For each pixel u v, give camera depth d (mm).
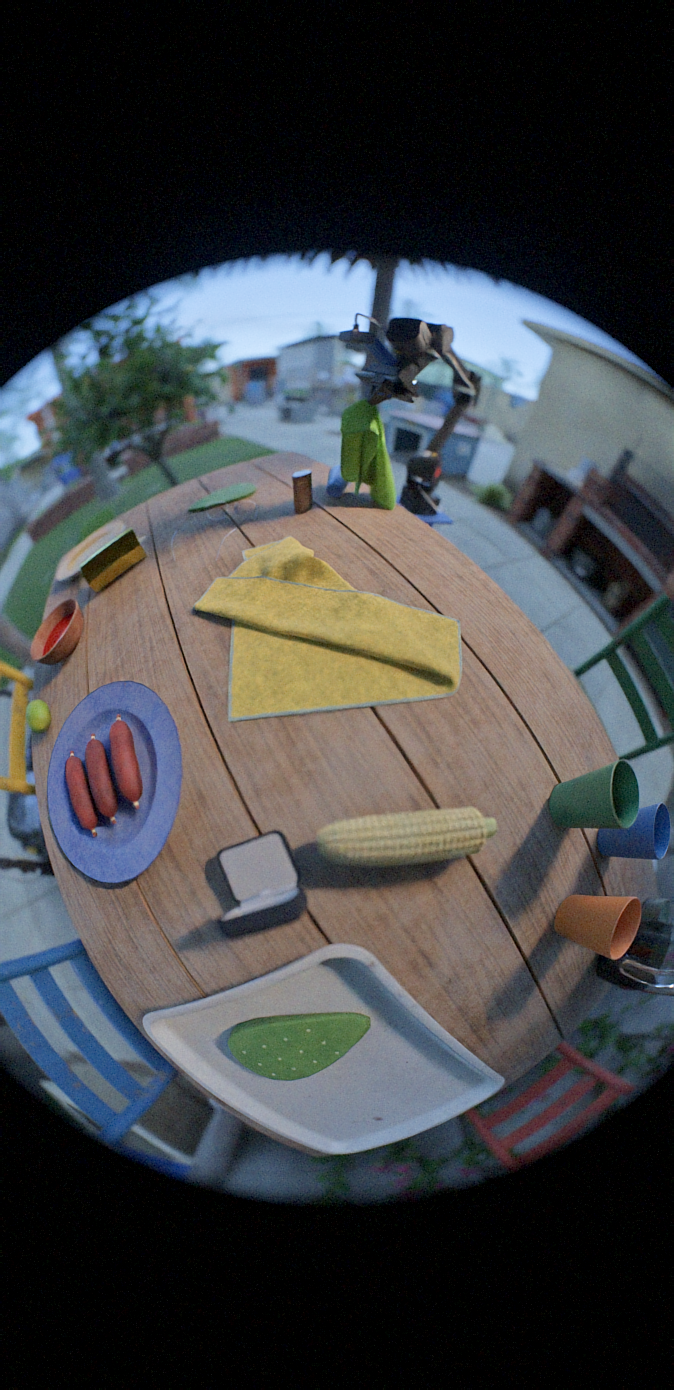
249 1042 147
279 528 409
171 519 440
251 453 2211
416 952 215
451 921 226
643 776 1050
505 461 3078
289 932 220
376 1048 164
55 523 2050
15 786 337
